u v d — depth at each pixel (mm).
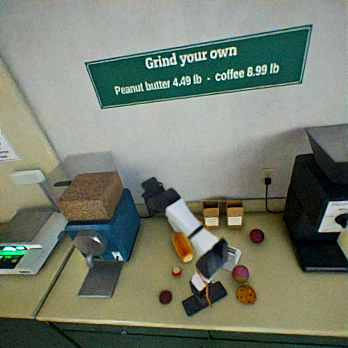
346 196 740
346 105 921
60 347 1351
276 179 1187
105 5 790
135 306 972
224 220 1302
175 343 1093
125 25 821
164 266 1112
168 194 706
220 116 1001
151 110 1015
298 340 924
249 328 842
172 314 922
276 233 1172
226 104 965
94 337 1160
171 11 782
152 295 1000
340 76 857
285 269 1005
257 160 1125
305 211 923
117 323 942
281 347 986
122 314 952
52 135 1150
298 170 972
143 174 1253
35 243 1209
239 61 855
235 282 991
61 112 1064
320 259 988
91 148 1177
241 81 898
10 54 923
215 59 858
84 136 1135
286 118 978
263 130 1023
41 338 1268
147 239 1273
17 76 977
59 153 1218
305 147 1055
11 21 849
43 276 1150
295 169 1007
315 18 757
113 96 987
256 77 884
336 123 971
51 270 1173
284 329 821
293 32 783
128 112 1032
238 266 959
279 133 1025
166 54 864
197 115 1009
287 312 864
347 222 756
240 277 929
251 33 800
